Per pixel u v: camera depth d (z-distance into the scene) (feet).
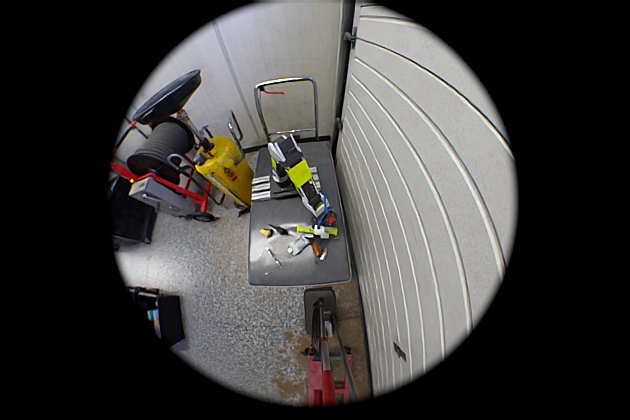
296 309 3.225
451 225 0.793
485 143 0.444
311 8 1.525
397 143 1.342
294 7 1.475
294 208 2.633
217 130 4.188
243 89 3.141
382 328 1.939
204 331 2.757
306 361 2.535
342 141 3.429
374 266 2.379
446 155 0.761
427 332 0.876
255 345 2.720
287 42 2.215
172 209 3.131
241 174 3.068
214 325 2.890
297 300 3.333
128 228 2.898
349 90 2.239
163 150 2.503
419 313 1.065
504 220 0.380
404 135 1.208
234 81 2.839
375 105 1.567
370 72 1.404
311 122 4.740
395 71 0.986
